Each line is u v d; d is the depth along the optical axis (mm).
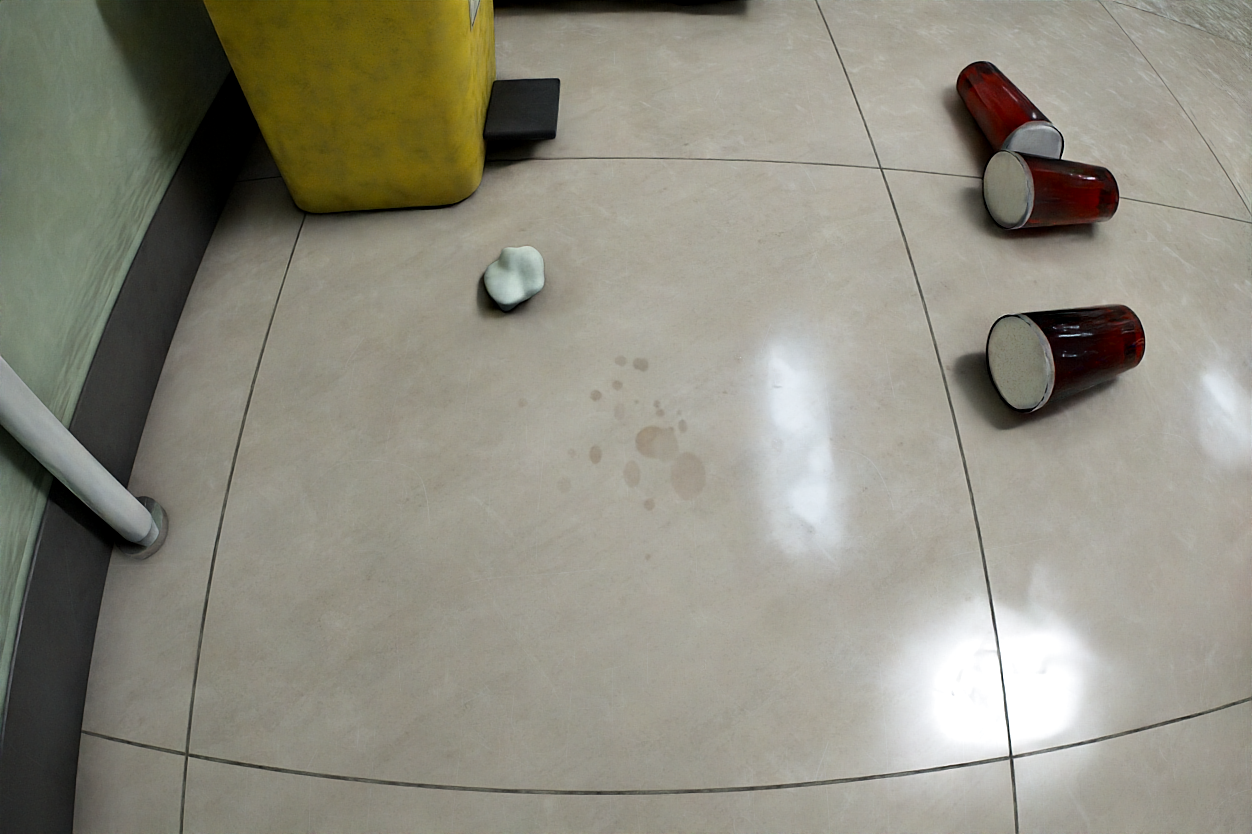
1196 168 852
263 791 479
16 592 436
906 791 484
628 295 702
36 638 449
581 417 638
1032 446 624
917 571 569
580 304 697
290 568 568
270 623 545
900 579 566
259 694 516
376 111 644
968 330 687
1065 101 900
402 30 568
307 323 688
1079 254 745
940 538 582
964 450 623
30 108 425
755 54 908
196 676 521
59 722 459
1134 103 920
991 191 758
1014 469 613
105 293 564
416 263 723
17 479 447
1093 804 465
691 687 528
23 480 455
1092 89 926
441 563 574
